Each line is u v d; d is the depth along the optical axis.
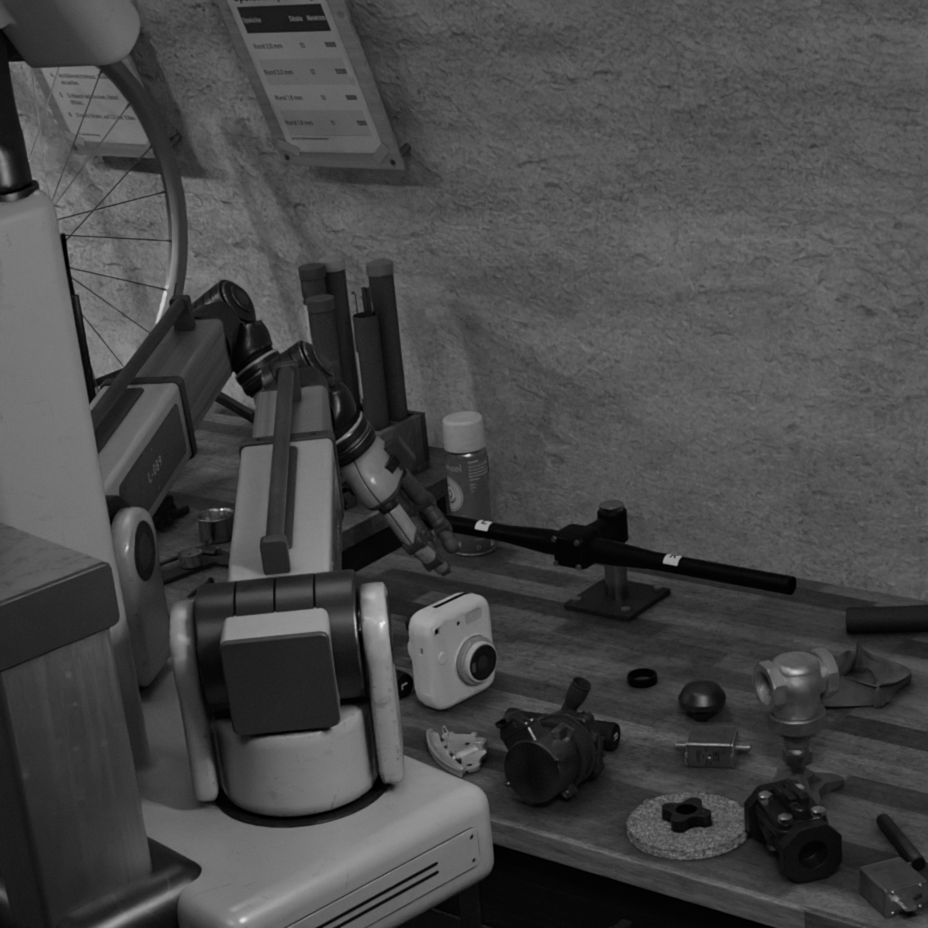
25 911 1.536
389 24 2.861
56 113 3.370
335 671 1.599
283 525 1.669
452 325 3.190
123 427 2.006
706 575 2.414
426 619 2.345
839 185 2.616
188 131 3.282
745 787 2.151
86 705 1.487
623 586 2.614
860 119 2.533
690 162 2.734
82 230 3.614
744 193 2.712
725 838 2.039
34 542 1.513
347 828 1.619
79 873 1.523
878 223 2.613
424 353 3.259
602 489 3.164
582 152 2.833
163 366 2.150
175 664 1.609
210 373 2.210
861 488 2.849
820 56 2.498
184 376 2.129
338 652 1.592
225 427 3.498
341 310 3.125
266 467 1.821
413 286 3.198
